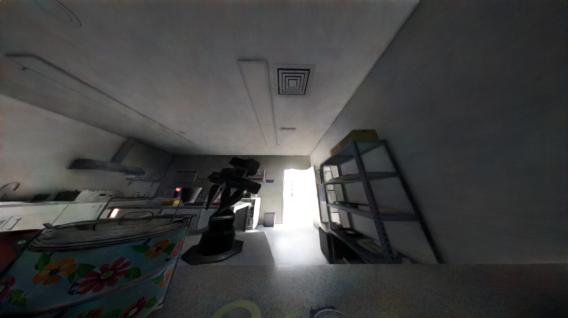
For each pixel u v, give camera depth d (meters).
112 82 1.469
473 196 0.592
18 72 1.350
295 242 2.096
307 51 1.140
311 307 0.148
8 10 0.889
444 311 0.150
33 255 0.111
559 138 0.409
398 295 0.174
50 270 0.107
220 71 1.331
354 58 1.198
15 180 1.729
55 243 0.115
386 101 1.105
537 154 0.444
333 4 0.855
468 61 0.615
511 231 0.493
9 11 0.894
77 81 1.419
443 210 0.702
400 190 0.961
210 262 0.381
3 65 1.275
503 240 0.510
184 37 1.040
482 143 0.568
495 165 0.532
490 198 0.544
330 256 1.483
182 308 0.153
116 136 2.766
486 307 0.156
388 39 1.049
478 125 0.580
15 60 1.197
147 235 0.146
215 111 1.987
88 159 2.237
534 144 0.450
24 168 1.788
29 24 0.963
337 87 1.528
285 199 11.589
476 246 0.581
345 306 0.157
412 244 0.867
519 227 0.476
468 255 0.606
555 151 0.415
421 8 0.831
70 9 0.883
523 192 0.469
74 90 1.544
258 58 1.201
